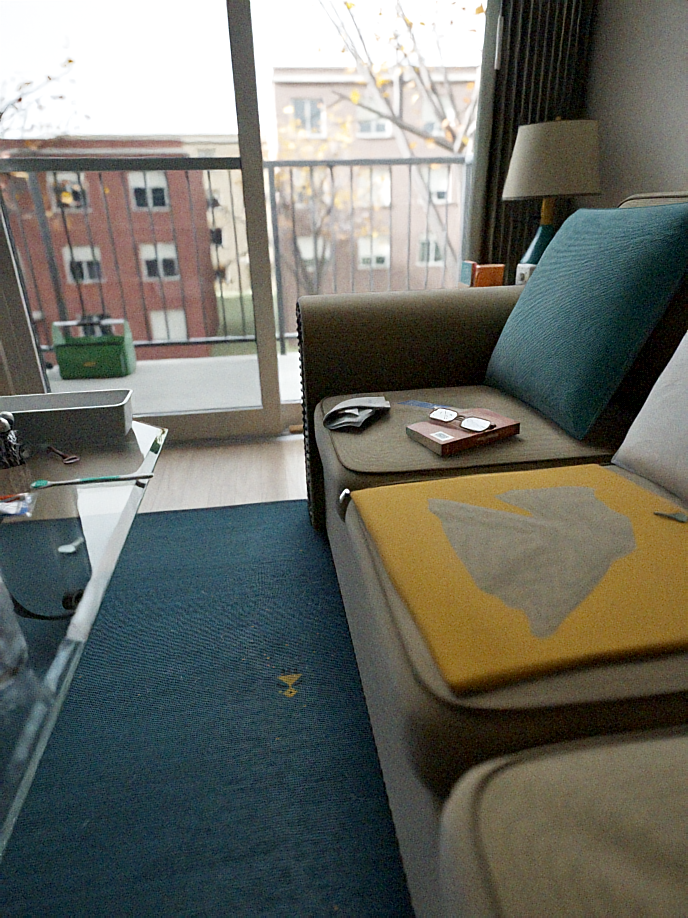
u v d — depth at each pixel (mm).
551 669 547
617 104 1721
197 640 1217
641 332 1002
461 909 401
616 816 416
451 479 929
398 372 1442
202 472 2019
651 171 1596
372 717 947
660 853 392
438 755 524
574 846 401
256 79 1904
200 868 801
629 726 521
